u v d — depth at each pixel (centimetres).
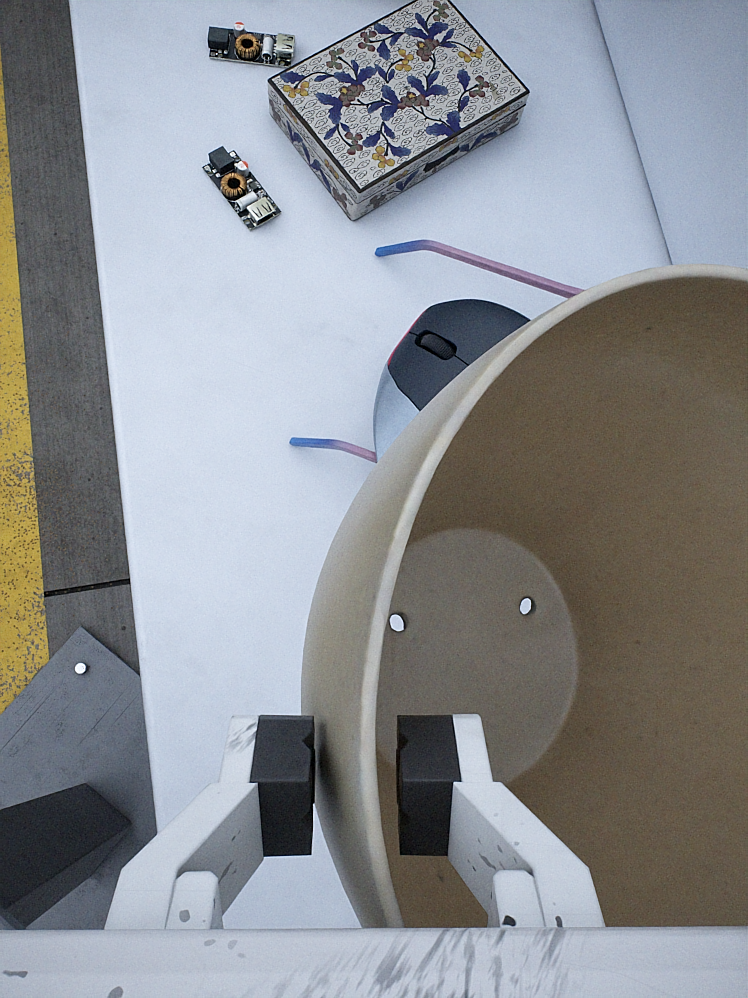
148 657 41.1
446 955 9.7
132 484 43.4
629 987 9.3
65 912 125.4
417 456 14.3
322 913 38.8
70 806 112.8
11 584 138.8
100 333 152.1
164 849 11.8
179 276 46.8
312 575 42.9
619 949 9.8
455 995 9.2
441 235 49.0
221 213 48.1
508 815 12.4
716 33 42.1
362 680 13.0
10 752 130.7
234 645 41.7
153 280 46.6
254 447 44.5
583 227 50.0
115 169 48.2
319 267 47.7
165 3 51.6
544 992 9.3
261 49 51.1
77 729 132.5
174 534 42.9
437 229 49.0
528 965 9.5
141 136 49.0
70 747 131.7
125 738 132.7
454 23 49.7
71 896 126.1
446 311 42.5
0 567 139.4
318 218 48.5
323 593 16.5
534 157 51.0
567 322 17.8
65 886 104.2
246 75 50.7
